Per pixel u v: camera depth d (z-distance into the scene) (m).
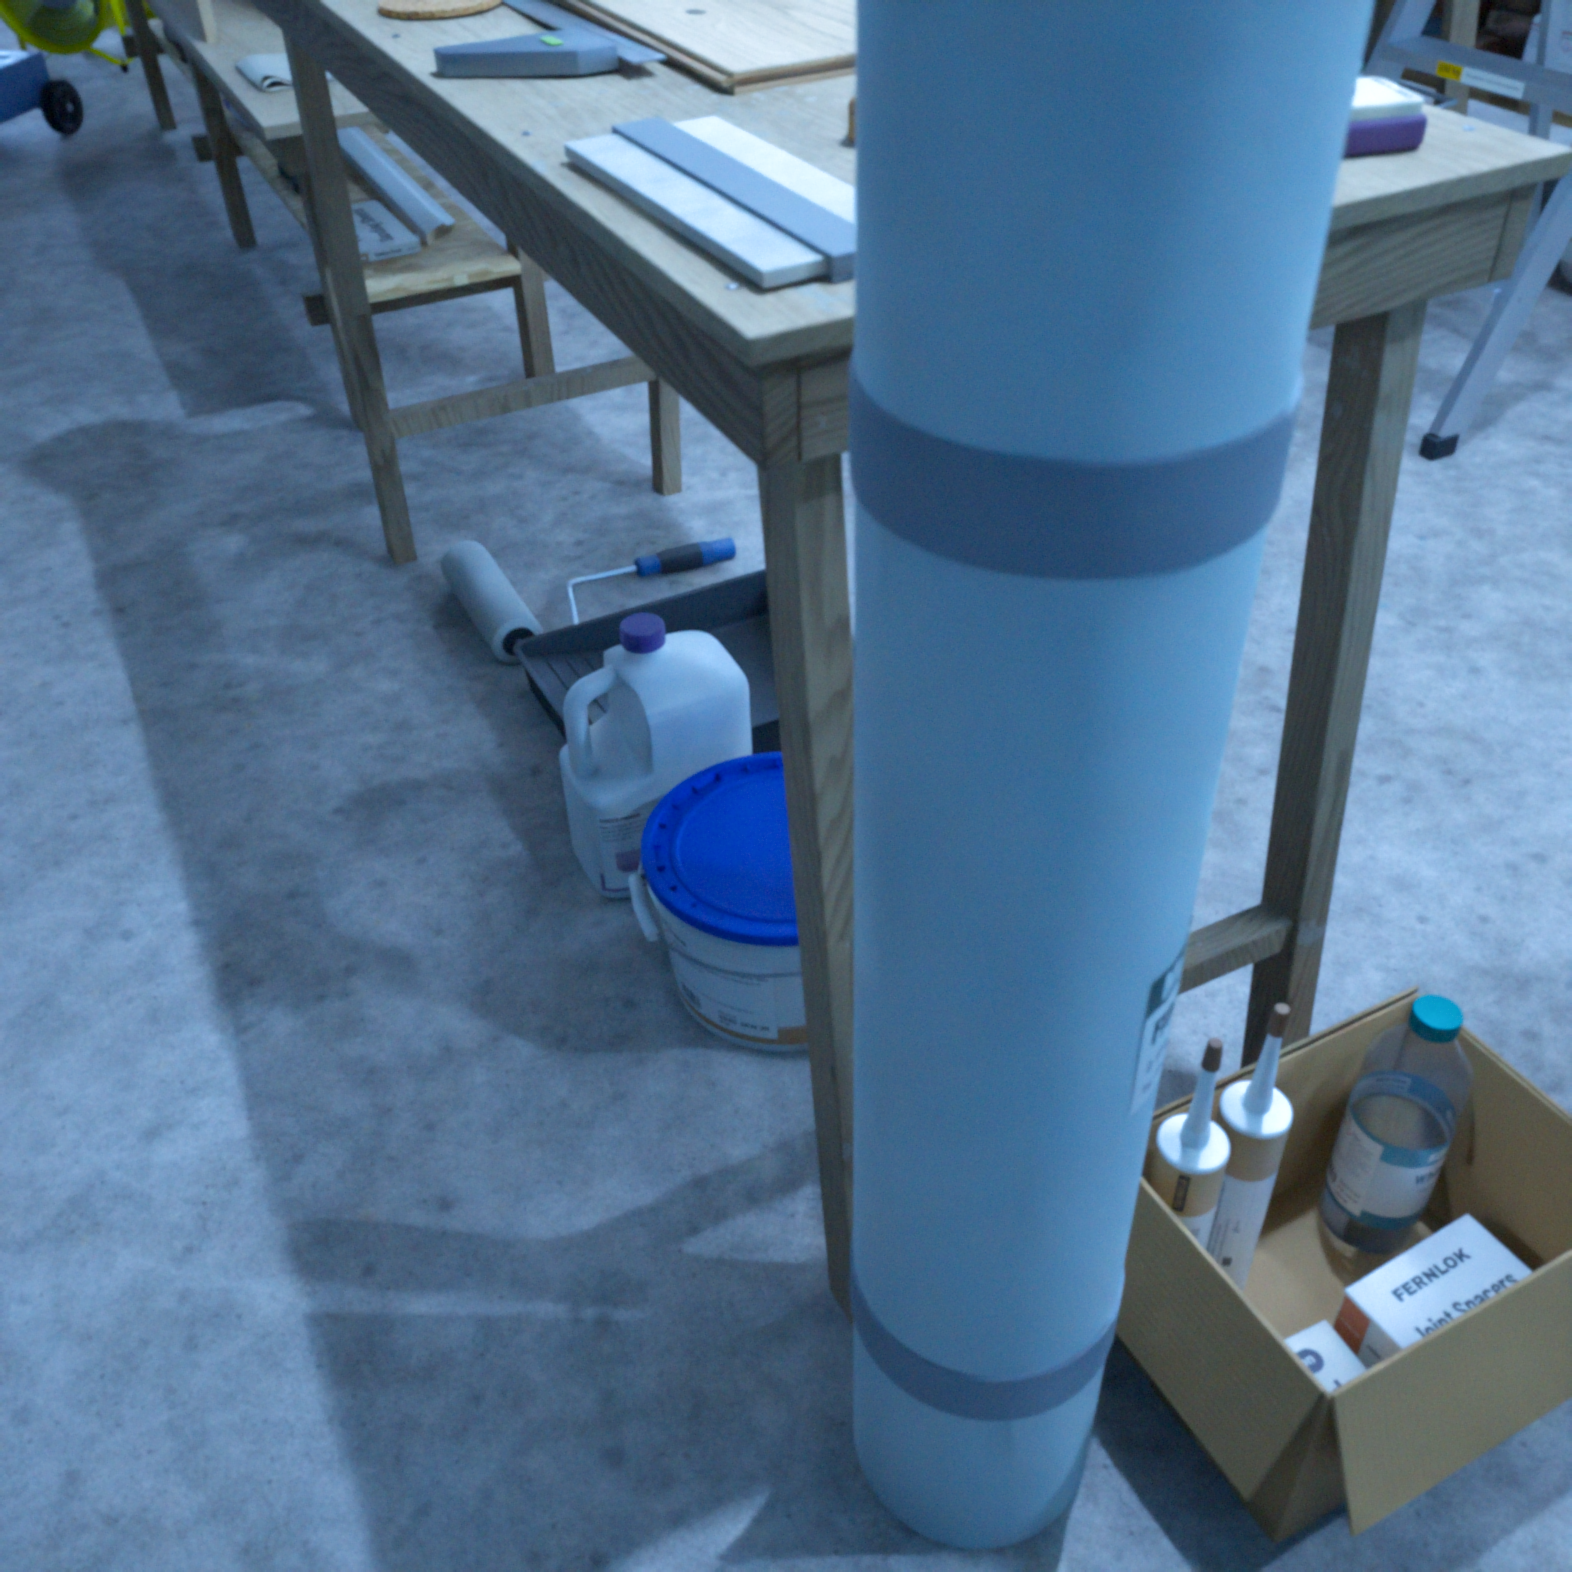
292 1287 1.215
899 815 0.667
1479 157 0.846
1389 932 1.493
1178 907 0.697
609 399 2.522
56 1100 1.374
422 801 1.697
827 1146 1.084
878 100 0.500
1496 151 0.853
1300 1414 0.931
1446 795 1.655
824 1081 1.043
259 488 2.305
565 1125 1.334
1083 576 0.550
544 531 2.176
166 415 2.519
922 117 0.482
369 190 2.701
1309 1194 1.252
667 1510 1.066
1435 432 2.244
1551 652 1.864
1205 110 0.453
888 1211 0.851
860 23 0.503
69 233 3.252
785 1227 1.245
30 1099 1.376
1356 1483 0.934
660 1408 1.125
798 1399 1.128
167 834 1.665
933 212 0.496
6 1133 1.346
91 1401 1.144
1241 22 0.440
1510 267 0.896
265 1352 1.171
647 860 1.352
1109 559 0.545
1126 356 0.500
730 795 1.434
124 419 2.511
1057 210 0.473
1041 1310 0.859
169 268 3.069
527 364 2.551
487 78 1.046
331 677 1.897
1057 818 0.625
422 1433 1.116
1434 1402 0.951
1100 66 0.445
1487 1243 1.143
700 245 0.763
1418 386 2.469
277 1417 1.129
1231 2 0.436
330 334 2.776
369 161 2.776
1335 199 0.799
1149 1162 1.111
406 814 1.680
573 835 1.586
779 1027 1.366
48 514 2.257
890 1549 1.041
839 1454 1.094
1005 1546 1.040
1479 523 2.116
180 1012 1.454
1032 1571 1.027
